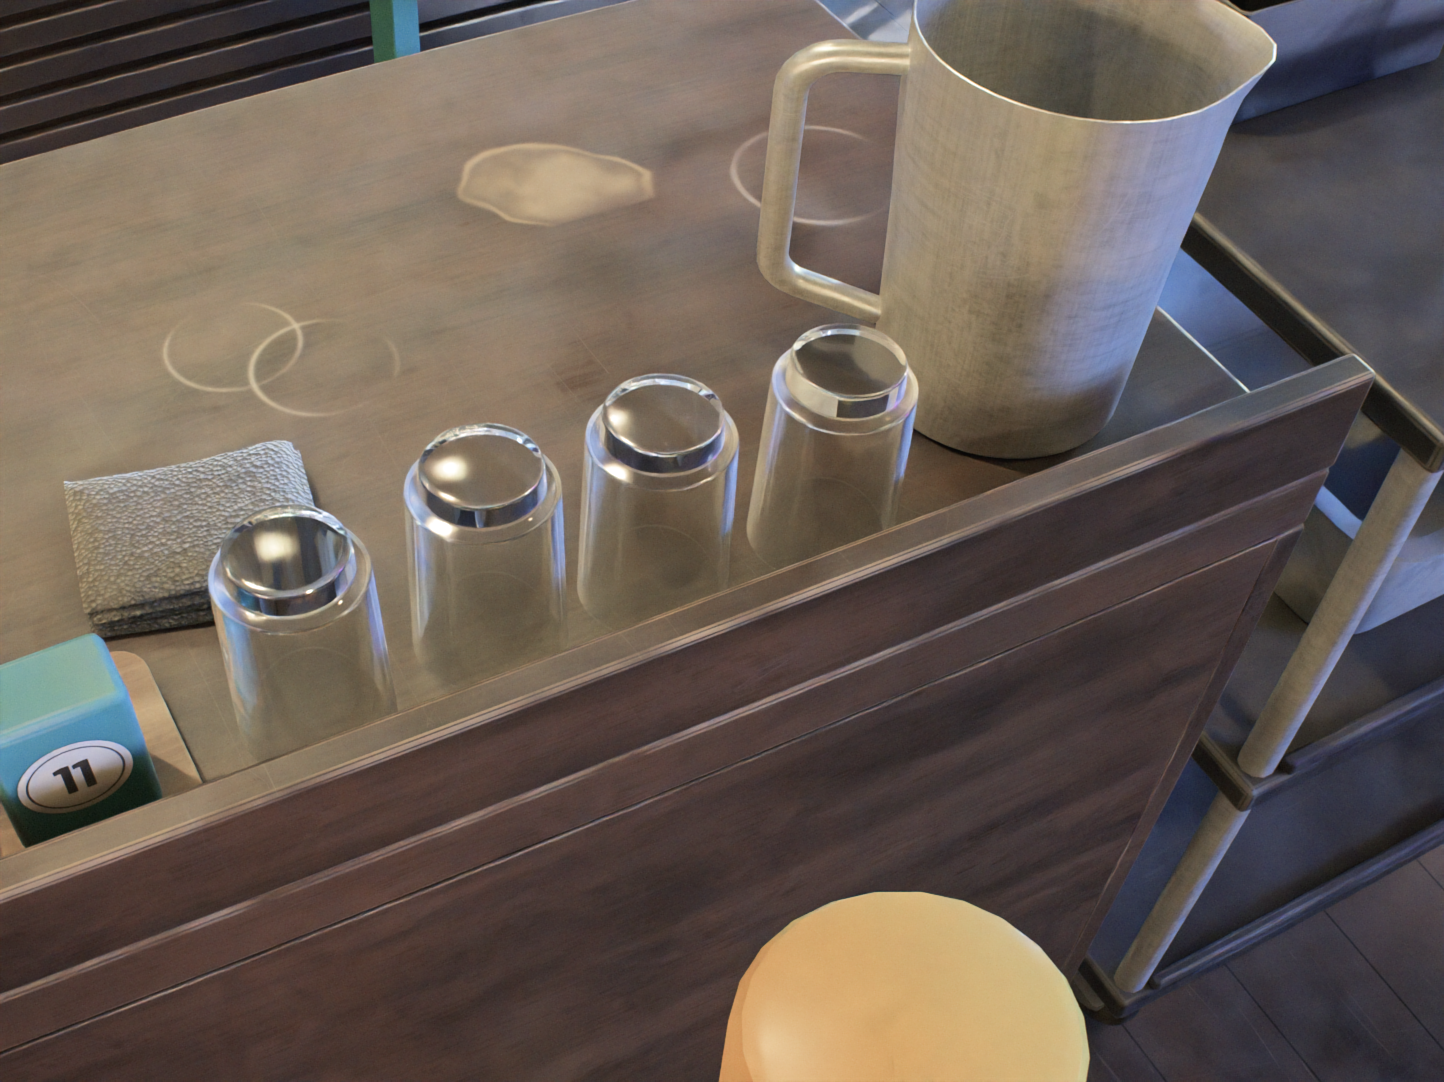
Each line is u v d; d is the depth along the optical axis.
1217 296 1.344
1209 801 1.493
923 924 0.409
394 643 0.676
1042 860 0.943
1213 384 0.787
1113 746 0.869
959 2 0.686
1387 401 0.880
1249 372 1.367
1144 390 0.782
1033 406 0.721
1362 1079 1.499
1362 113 1.039
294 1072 0.712
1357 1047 1.519
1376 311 0.916
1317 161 1.003
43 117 2.013
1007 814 0.867
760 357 0.787
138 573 0.671
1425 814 1.488
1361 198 0.982
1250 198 0.976
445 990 0.720
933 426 0.747
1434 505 1.280
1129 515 0.694
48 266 0.814
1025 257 0.656
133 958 0.591
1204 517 0.728
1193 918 1.417
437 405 0.761
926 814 0.818
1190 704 0.878
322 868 0.605
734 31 0.960
